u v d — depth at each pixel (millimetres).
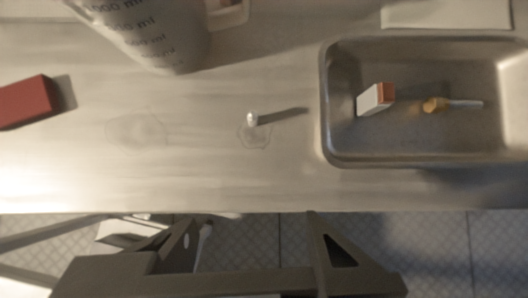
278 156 267
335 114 272
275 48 280
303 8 285
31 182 260
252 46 279
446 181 267
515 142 262
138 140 267
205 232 946
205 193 262
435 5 284
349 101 273
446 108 258
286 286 74
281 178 265
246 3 208
